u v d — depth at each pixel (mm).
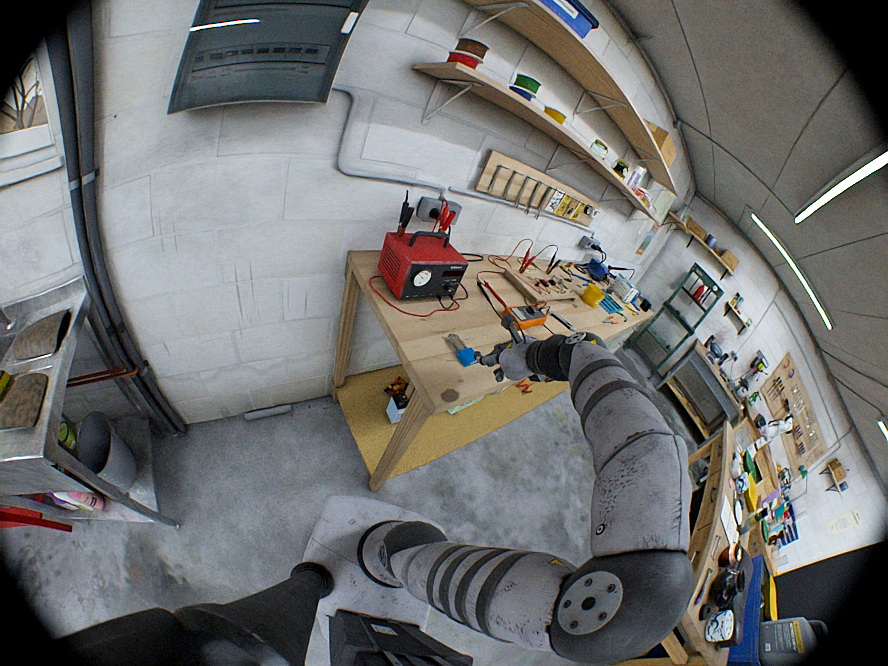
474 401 1514
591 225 1533
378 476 997
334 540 449
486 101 671
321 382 1323
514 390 1730
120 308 456
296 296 889
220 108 343
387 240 752
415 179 783
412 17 366
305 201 671
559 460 1621
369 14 319
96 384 456
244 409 1144
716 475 917
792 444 940
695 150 1259
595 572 95
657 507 105
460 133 734
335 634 247
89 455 286
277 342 984
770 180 483
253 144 471
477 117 708
